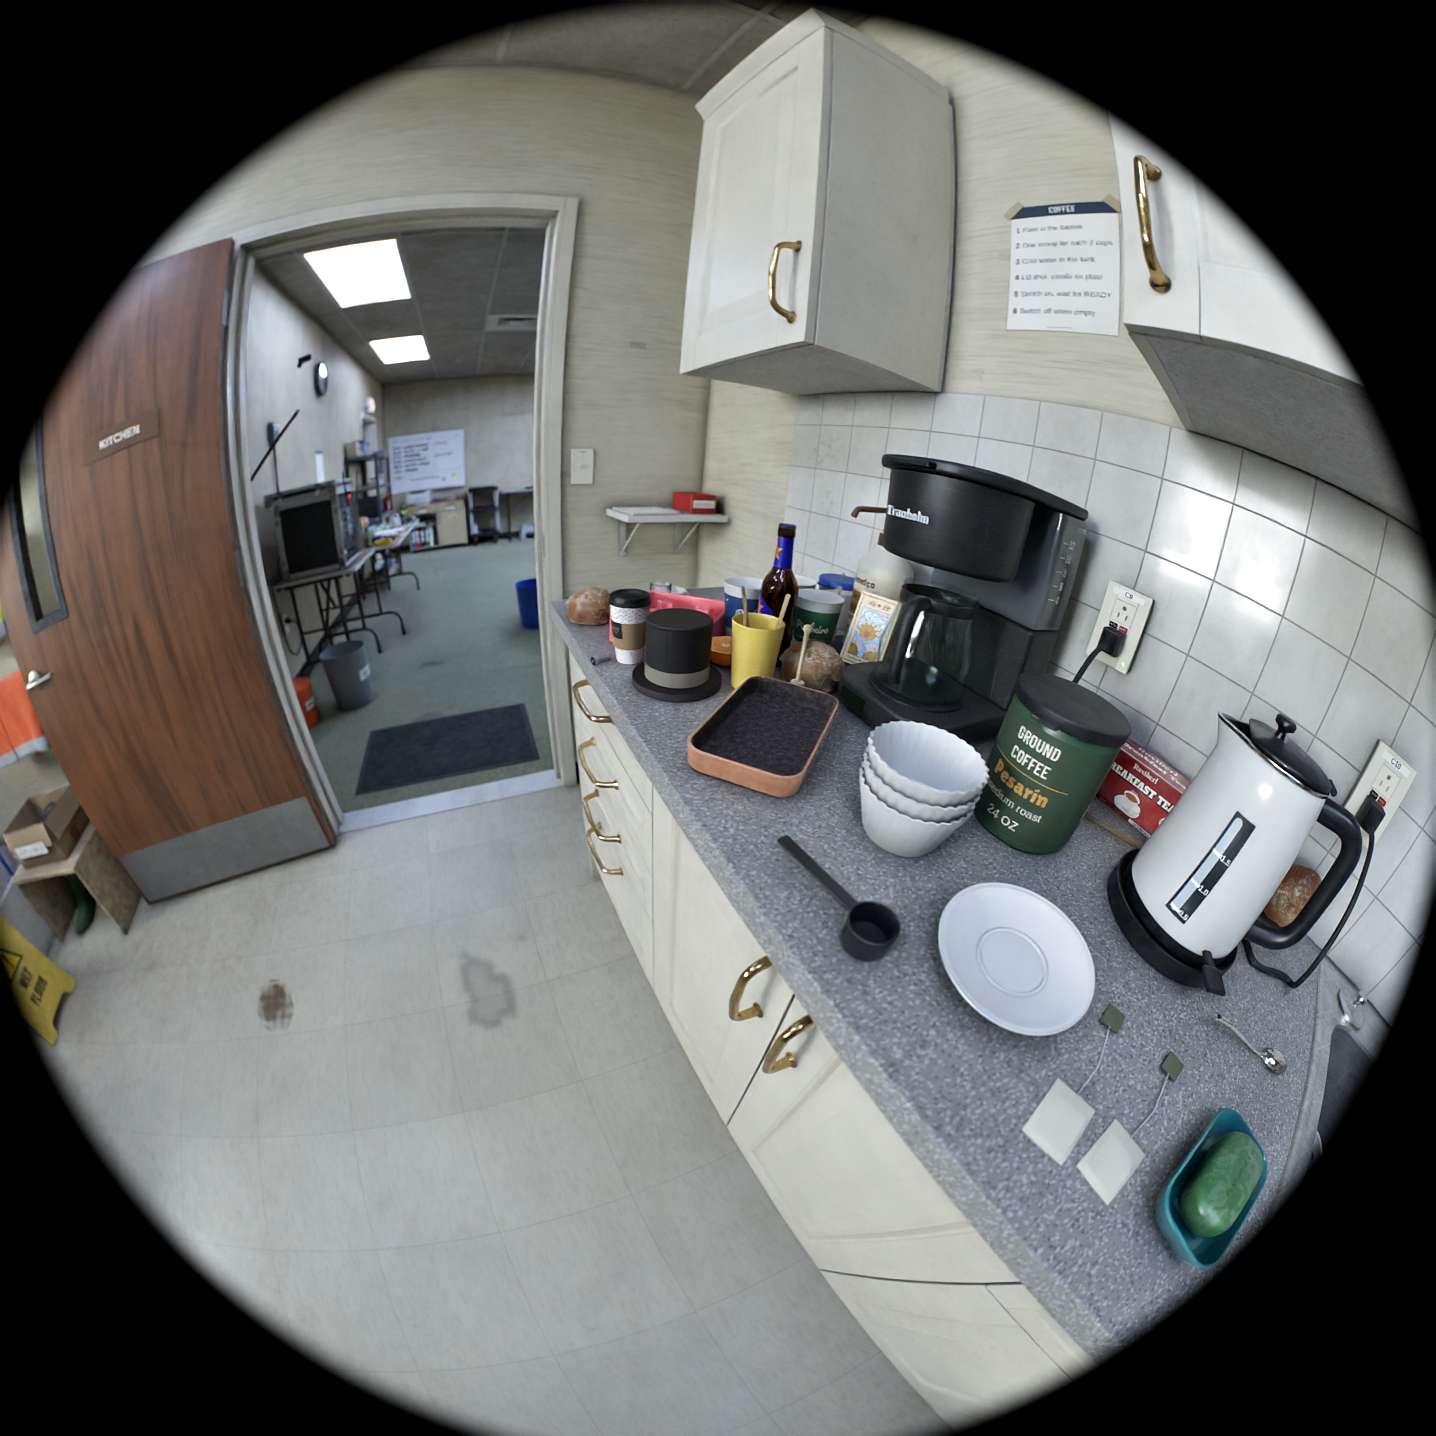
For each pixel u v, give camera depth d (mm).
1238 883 225
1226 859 236
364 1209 516
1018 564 473
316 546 1979
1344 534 176
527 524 6842
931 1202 255
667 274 1034
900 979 305
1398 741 146
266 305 1193
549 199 743
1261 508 274
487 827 1625
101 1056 407
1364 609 174
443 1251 497
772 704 637
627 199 829
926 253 484
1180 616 421
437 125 429
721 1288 525
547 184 712
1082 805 379
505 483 6470
